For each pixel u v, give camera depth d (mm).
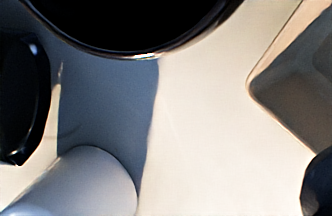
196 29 239
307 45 308
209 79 342
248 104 340
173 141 368
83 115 384
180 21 271
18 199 349
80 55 366
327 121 312
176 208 389
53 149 405
